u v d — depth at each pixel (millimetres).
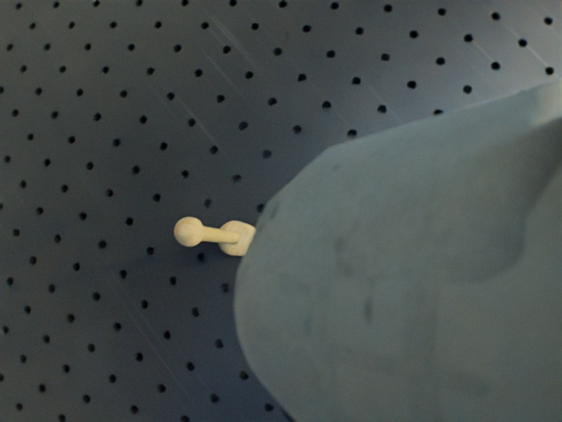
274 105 317
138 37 325
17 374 309
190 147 310
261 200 299
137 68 323
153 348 297
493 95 285
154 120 316
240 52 313
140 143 315
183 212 305
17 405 308
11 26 344
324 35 306
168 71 319
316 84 303
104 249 310
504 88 285
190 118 312
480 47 290
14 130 332
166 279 301
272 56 309
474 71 289
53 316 310
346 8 306
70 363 304
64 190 325
